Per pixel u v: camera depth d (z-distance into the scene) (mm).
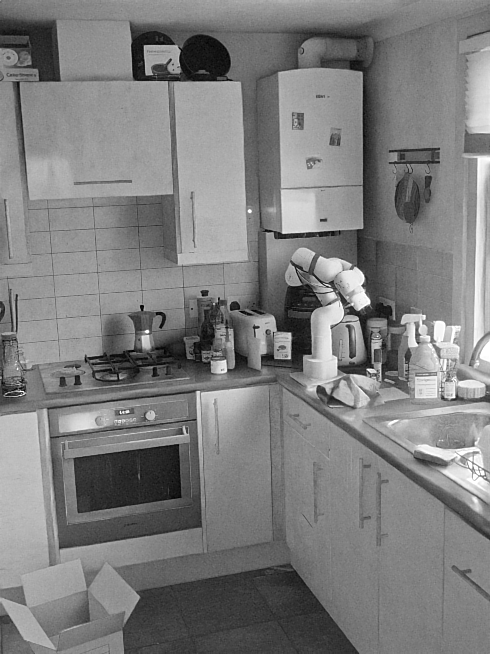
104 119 3348
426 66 3280
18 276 3670
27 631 2844
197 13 3258
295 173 3631
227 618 3281
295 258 3274
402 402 2990
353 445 2775
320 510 3135
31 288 3696
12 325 3677
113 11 3158
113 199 3734
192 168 3492
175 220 3535
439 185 3266
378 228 3818
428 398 2940
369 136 3822
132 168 3417
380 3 3172
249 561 3647
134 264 3815
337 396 2944
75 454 3216
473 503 2104
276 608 3342
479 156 2919
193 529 3484
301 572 3572
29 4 2971
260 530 3579
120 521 3376
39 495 3258
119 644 2943
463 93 3010
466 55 2940
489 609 2046
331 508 3022
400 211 3530
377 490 2531
